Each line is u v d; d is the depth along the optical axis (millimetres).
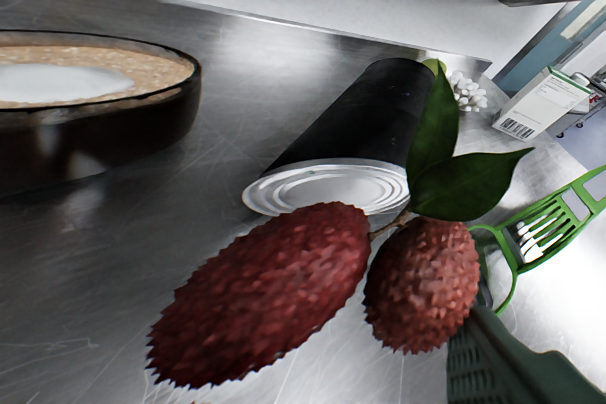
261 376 99
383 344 53
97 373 85
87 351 87
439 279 56
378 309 53
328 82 292
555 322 176
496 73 751
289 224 55
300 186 131
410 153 77
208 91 202
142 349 92
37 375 80
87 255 104
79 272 100
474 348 51
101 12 194
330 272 50
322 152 130
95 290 98
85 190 120
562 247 171
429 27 432
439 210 70
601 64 2888
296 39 300
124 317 96
